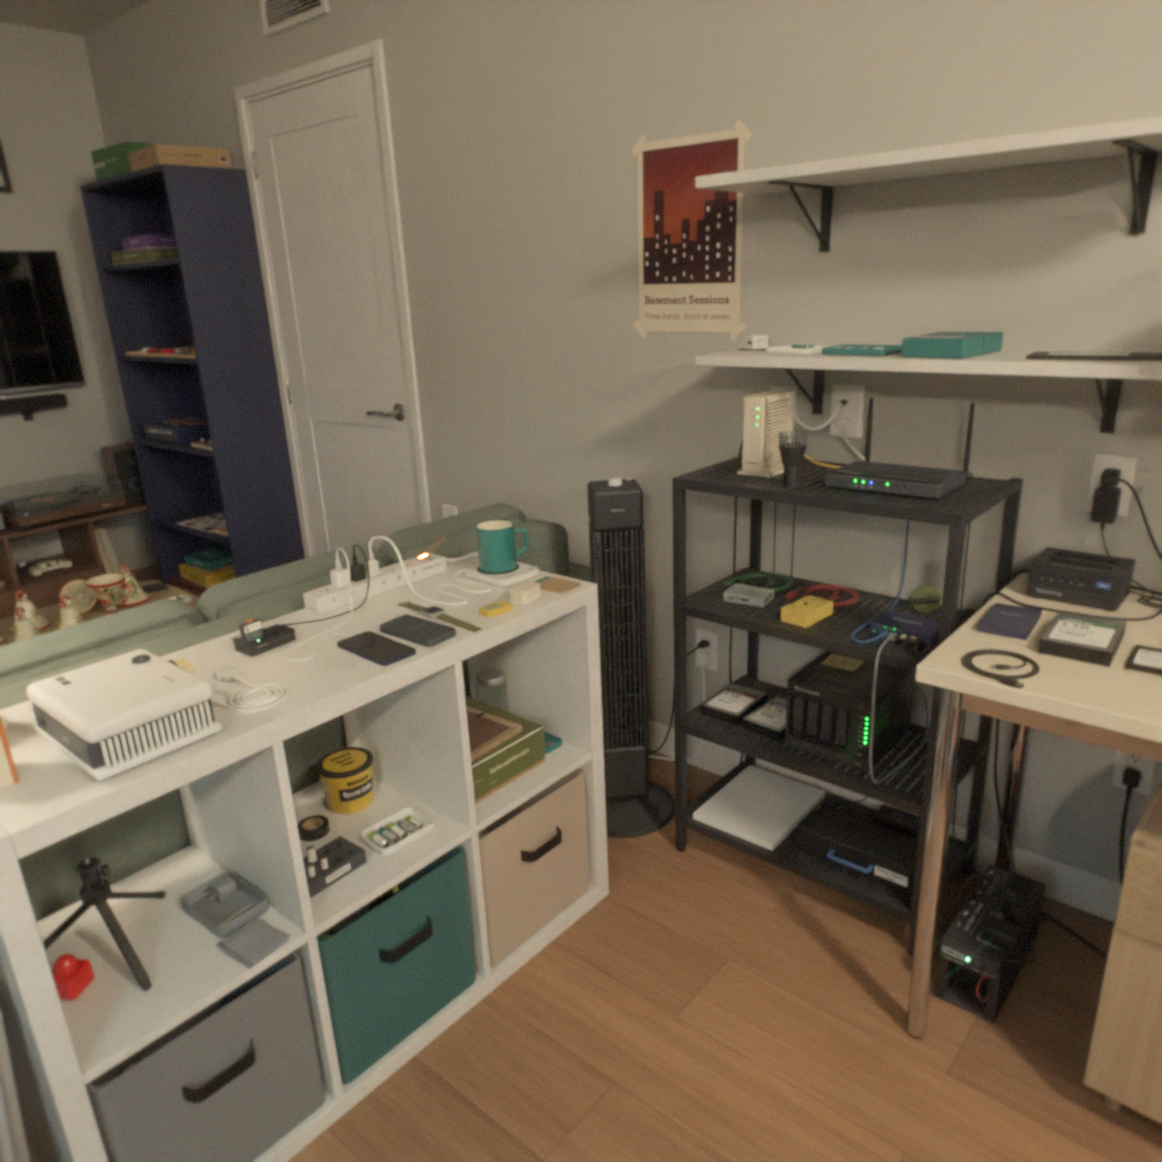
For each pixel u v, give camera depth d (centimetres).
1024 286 167.6
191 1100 128.4
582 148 224.3
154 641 165.0
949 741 142.0
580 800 191.3
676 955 185.5
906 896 185.2
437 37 245.5
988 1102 149.9
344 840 158.1
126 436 415.3
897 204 178.5
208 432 364.5
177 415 386.5
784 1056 160.4
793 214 193.1
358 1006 152.2
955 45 164.1
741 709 207.1
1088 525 171.7
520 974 182.2
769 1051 161.6
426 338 283.0
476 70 239.7
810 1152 142.7
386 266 286.4
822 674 191.1
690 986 177.2
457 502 295.5
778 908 197.9
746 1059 160.1
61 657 156.1
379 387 306.6
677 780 212.9
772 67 187.3
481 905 171.1
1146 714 120.9
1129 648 141.7
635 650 229.3
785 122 188.7
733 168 199.0
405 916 156.9
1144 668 133.0
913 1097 151.4
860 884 189.4
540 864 184.5
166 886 152.2
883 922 192.3
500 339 261.7
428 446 297.4
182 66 330.7
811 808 216.0
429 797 171.2
